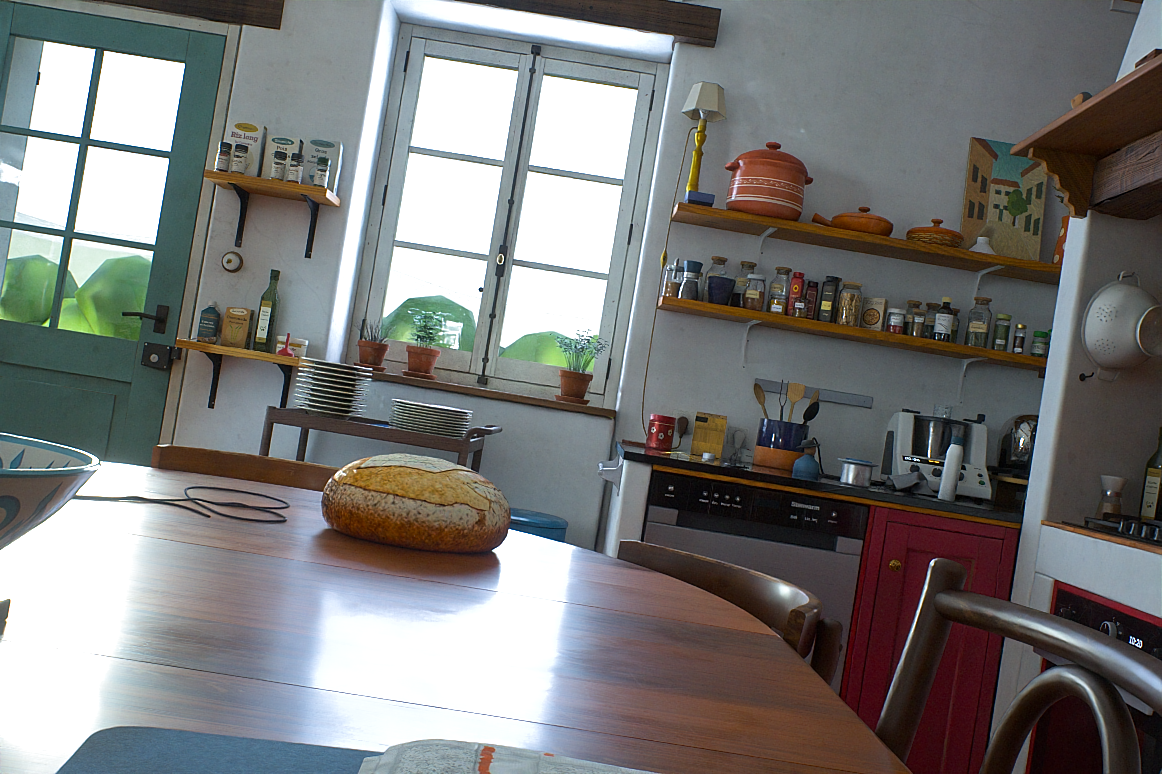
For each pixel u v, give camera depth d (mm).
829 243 3837
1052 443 2836
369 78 3862
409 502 1332
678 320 3897
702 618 1189
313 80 3859
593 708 762
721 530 2992
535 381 4129
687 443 3893
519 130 4135
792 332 3911
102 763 521
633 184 4138
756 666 988
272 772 543
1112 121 2533
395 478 1353
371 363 3882
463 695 743
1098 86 3958
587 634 1009
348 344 4142
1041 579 2767
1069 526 2665
